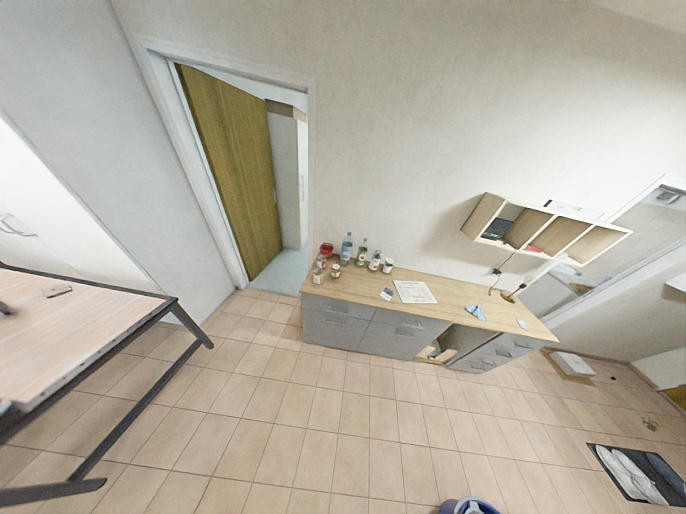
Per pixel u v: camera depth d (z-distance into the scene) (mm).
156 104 899
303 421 1146
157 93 864
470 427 1298
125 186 852
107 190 794
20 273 919
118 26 720
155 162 952
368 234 1293
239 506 843
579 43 638
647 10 558
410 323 1160
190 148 1049
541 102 752
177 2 674
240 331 1555
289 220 2480
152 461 900
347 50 714
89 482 758
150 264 1034
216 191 1304
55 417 951
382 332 1279
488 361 1425
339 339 1427
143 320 851
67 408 987
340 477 981
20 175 658
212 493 858
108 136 761
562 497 1081
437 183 1014
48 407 598
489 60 691
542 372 1827
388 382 1448
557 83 710
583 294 1778
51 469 821
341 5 642
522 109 773
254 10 670
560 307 1939
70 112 652
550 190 975
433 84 752
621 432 1476
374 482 990
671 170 854
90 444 903
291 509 865
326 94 810
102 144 749
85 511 755
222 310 1688
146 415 1028
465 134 853
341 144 936
